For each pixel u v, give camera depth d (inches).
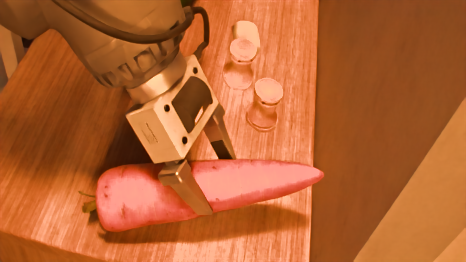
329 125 21.96
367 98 16.53
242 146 23.39
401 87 13.29
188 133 16.14
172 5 14.57
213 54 27.14
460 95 9.64
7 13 12.32
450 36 10.63
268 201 21.68
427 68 11.66
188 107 15.57
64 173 20.72
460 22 10.23
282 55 28.12
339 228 16.91
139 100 15.63
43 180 20.32
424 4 12.64
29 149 21.15
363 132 16.23
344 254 15.68
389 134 13.56
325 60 26.18
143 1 13.62
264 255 19.98
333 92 22.46
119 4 13.28
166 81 15.31
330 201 19.01
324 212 19.66
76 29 13.57
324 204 19.94
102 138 22.24
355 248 14.64
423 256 13.78
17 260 21.49
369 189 14.42
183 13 15.45
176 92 15.93
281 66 27.50
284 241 20.55
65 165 20.98
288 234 20.80
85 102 23.39
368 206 14.20
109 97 23.86
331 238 17.74
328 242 18.06
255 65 27.17
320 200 20.84
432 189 11.59
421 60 12.15
